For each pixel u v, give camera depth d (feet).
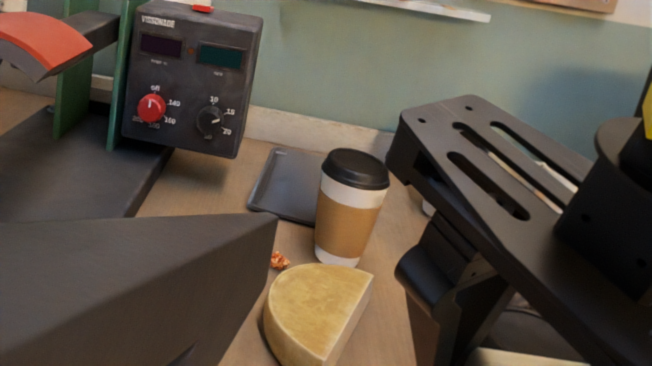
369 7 2.618
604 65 2.505
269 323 1.411
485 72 2.597
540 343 1.049
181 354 0.168
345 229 1.738
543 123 2.605
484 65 2.591
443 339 0.688
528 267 0.505
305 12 2.673
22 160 1.989
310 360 1.286
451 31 2.581
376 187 1.693
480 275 0.651
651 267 0.469
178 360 0.166
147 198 2.065
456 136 0.656
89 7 2.275
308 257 1.849
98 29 1.914
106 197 1.828
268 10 2.700
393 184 2.531
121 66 2.090
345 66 2.699
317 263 1.667
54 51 1.383
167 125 2.105
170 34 2.023
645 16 2.433
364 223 1.731
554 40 2.516
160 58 2.050
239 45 1.990
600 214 0.501
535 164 0.629
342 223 1.735
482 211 0.558
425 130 0.660
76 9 2.141
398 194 2.435
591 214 0.508
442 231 0.645
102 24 1.959
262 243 0.206
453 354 0.743
